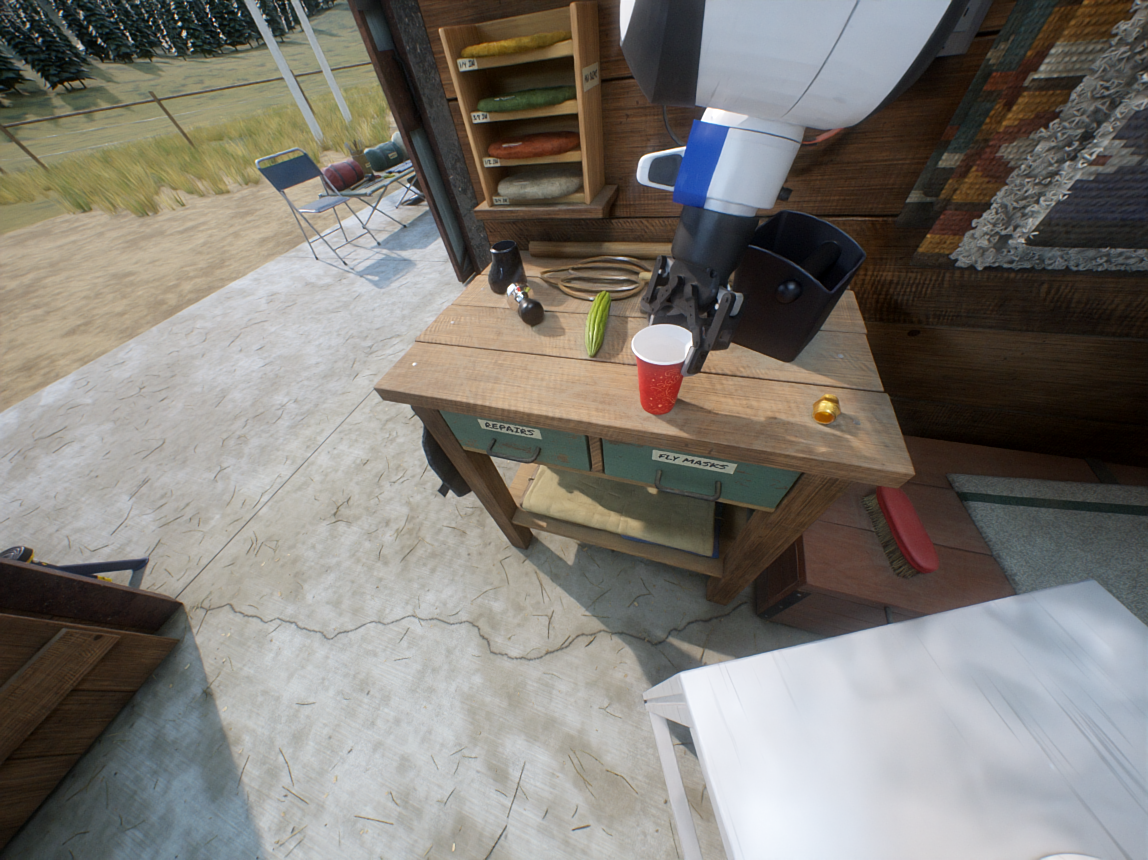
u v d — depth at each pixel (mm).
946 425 941
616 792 848
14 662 870
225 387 2172
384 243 3519
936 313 741
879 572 710
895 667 284
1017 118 372
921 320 760
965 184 423
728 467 528
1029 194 366
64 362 2638
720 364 539
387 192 4821
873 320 789
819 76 186
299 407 1959
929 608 661
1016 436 905
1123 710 253
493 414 554
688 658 1005
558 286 760
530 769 892
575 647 1054
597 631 1075
